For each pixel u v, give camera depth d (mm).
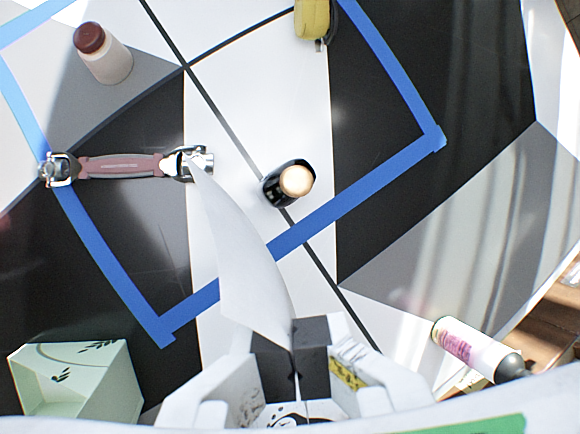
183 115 431
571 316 800
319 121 466
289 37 449
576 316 788
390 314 509
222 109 441
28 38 374
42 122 391
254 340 81
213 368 70
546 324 848
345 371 69
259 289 86
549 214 566
